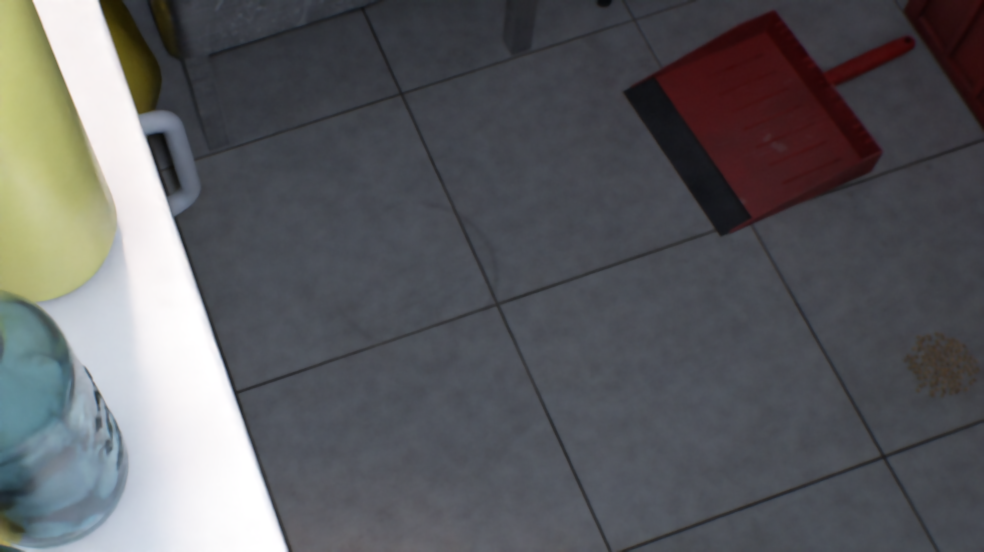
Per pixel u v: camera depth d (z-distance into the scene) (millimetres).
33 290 538
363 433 1485
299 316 1553
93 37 614
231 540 507
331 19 1738
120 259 563
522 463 1461
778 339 1510
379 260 1579
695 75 1667
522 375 1506
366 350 1529
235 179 1638
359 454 1475
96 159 530
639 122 1645
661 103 1649
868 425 1461
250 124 1673
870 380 1483
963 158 1600
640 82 1663
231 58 1719
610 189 1606
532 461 1461
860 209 1577
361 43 1719
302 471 1470
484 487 1451
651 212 1589
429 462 1467
